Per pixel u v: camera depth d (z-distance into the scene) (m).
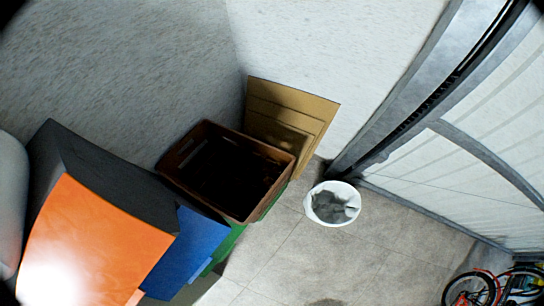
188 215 0.388
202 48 0.434
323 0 0.262
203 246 0.399
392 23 0.243
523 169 0.250
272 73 0.596
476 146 0.319
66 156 0.140
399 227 0.860
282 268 0.769
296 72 0.539
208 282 0.604
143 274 0.144
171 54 0.364
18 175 0.077
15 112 0.100
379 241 0.826
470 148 0.338
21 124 0.121
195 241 0.389
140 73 0.327
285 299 0.666
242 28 0.440
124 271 0.131
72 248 0.099
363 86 0.458
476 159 0.381
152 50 0.310
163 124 0.504
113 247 0.132
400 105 0.342
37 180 0.107
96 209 0.130
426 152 0.515
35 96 0.129
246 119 0.826
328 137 0.810
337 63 0.429
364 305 0.613
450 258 0.698
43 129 0.155
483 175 0.401
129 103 0.353
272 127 0.783
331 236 0.859
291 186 1.013
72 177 0.117
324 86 0.539
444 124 0.353
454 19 0.117
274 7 0.328
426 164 0.562
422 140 0.483
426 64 0.221
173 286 0.330
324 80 0.515
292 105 0.671
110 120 0.327
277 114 0.729
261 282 0.723
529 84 0.120
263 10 0.348
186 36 0.357
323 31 0.350
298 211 0.937
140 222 0.158
